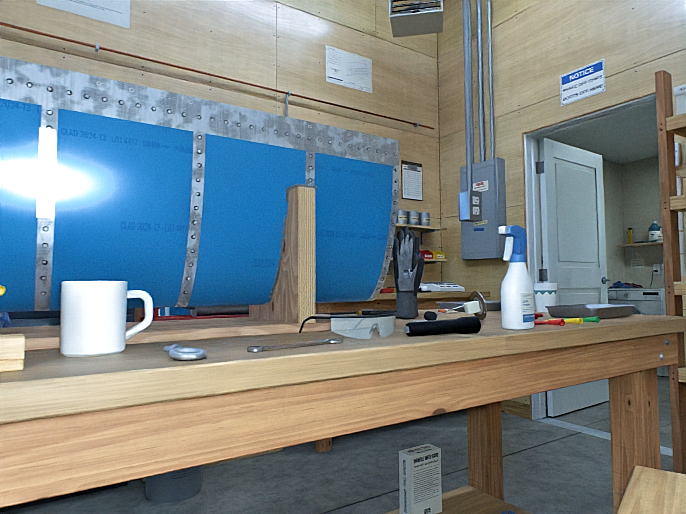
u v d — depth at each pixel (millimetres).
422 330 846
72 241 784
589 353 1059
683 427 2195
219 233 914
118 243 822
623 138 4898
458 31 4021
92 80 781
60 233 772
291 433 646
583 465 2491
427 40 4164
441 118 4161
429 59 4165
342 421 692
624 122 4412
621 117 4279
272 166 958
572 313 1256
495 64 3686
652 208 5606
